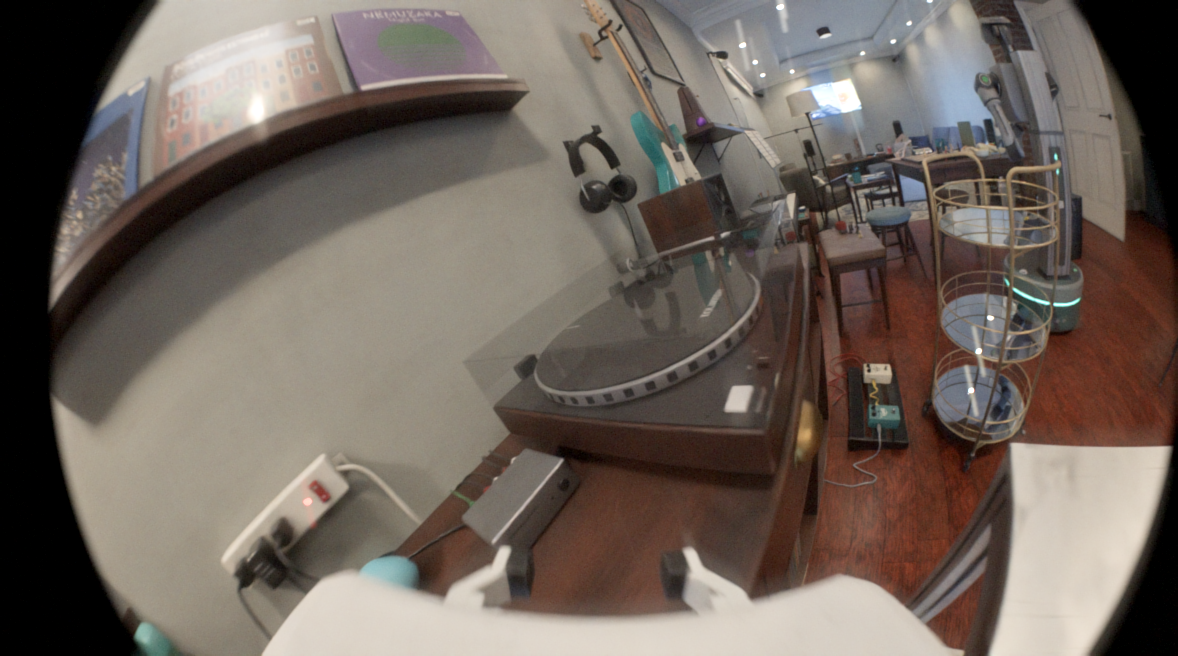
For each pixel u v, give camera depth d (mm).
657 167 861
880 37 2270
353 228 336
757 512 200
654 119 849
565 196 670
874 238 1243
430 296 431
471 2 451
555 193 647
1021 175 583
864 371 1038
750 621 67
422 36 356
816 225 3324
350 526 287
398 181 387
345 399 319
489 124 519
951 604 291
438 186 442
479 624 64
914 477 662
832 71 3686
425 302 424
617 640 64
